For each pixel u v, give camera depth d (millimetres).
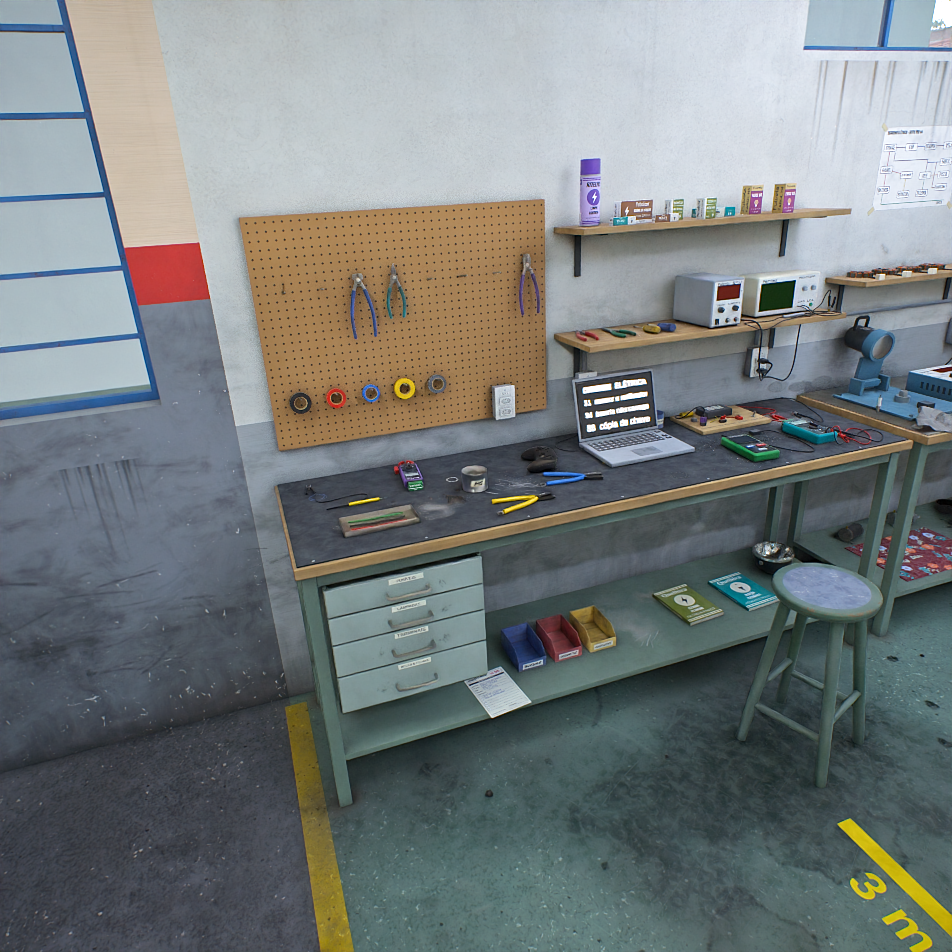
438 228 2153
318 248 2055
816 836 1945
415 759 2289
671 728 2358
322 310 2123
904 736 2270
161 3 1740
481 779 2196
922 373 2808
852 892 1789
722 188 2459
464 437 2466
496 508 2023
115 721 2402
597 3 2092
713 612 2609
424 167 2093
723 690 2520
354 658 1925
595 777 2180
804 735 2110
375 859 1950
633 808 2064
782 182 2533
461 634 2022
